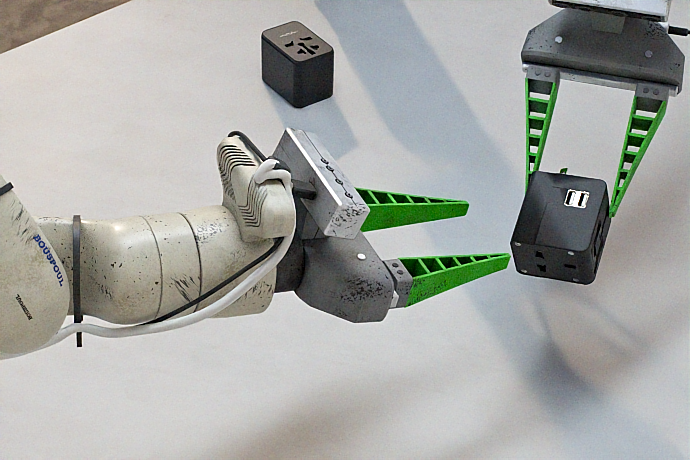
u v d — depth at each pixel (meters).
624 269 1.227
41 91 1.421
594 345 1.151
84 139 1.358
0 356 0.868
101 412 1.080
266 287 0.928
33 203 1.279
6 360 1.122
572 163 1.347
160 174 1.318
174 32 1.516
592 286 1.208
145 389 1.100
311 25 1.534
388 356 1.136
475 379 1.118
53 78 1.440
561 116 1.409
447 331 1.160
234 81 1.444
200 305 0.916
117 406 1.086
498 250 1.243
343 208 0.901
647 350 1.148
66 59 1.469
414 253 1.237
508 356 1.139
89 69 1.455
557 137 1.380
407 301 0.969
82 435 1.061
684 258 1.240
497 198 1.301
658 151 1.366
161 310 0.904
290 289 0.961
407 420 1.081
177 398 1.094
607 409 1.095
